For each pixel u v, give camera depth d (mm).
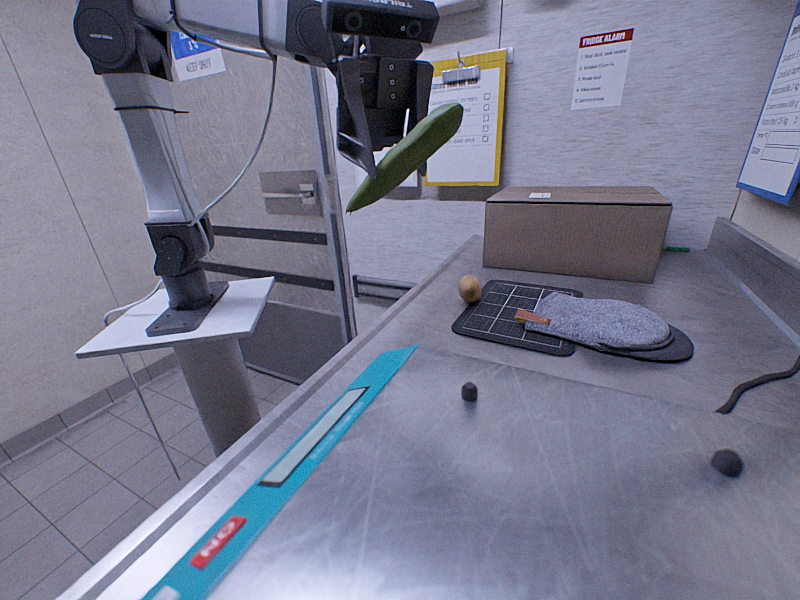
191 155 1512
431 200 1088
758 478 200
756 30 655
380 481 213
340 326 1506
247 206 1478
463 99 903
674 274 682
